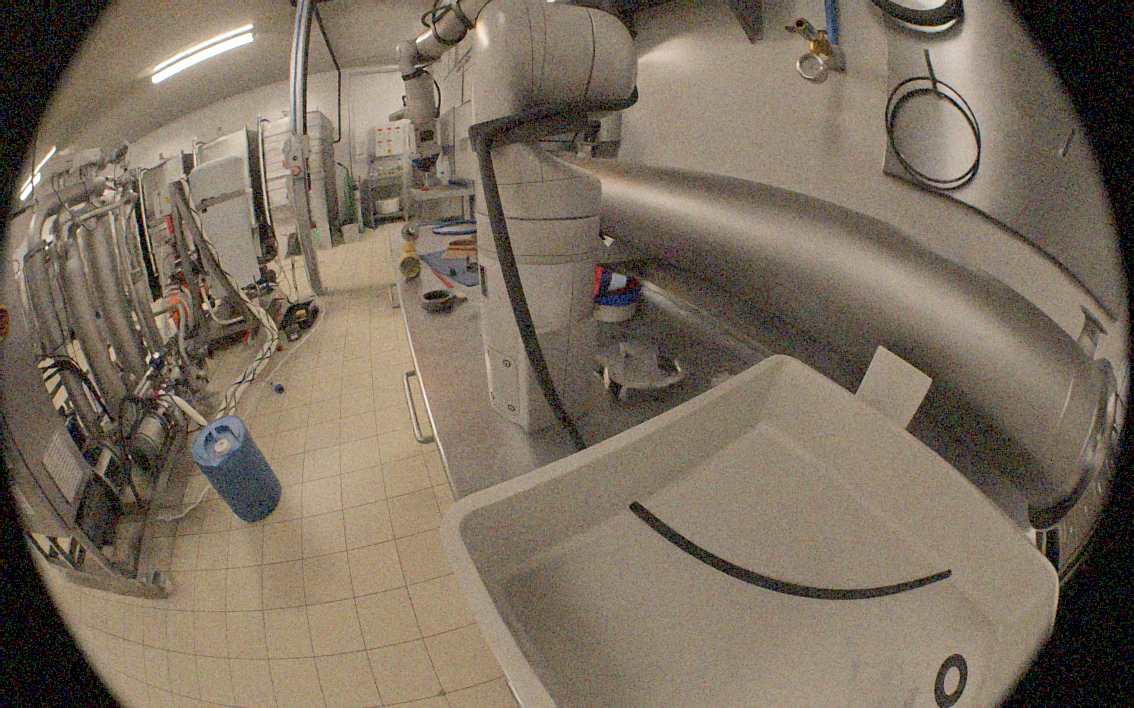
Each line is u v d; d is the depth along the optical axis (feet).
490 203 0.538
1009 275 0.548
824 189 1.351
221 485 2.469
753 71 1.424
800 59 0.927
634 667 0.425
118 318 2.287
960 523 0.385
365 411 4.919
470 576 0.382
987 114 0.369
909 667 0.231
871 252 0.744
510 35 0.479
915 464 0.538
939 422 0.909
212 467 2.347
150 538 1.635
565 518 0.612
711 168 1.970
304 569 2.598
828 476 0.767
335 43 9.229
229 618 1.719
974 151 0.524
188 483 2.945
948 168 0.685
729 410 0.794
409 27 9.707
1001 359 0.378
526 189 0.657
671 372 1.227
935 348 0.575
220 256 5.202
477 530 0.499
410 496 3.713
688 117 1.981
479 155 0.569
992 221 0.573
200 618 1.499
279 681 1.410
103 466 1.426
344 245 14.094
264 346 6.118
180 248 4.355
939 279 0.563
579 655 0.450
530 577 0.587
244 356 5.949
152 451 2.336
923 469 0.516
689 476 0.809
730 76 1.572
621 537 0.671
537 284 0.767
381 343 6.683
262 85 10.711
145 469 2.238
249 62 7.312
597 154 2.995
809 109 1.243
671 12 1.686
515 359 0.875
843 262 0.817
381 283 9.644
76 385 1.183
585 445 0.887
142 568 1.231
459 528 0.446
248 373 5.335
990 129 0.392
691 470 0.816
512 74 0.524
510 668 0.279
